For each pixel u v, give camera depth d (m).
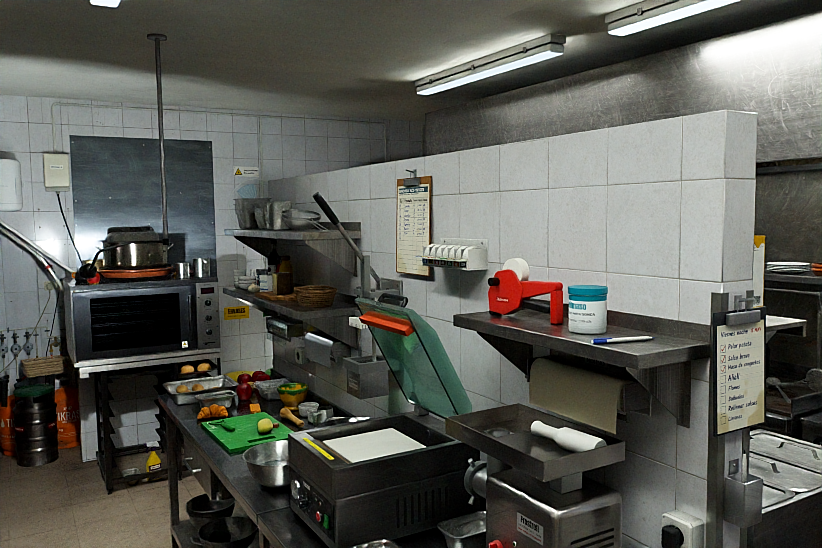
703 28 3.163
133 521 3.985
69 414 5.254
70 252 4.833
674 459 1.440
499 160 1.902
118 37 3.173
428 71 4.026
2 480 4.643
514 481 1.520
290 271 3.230
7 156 4.605
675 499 1.445
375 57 3.649
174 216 5.169
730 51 2.797
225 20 2.924
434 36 3.236
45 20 2.886
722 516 1.368
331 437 2.056
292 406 3.097
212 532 3.135
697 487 1.394
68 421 5.254
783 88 2.614
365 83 4.364
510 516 1.490
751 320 1.346
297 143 5.621
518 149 1.827
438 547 1.810
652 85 3.143
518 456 1.430
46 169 4.651
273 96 4.788
